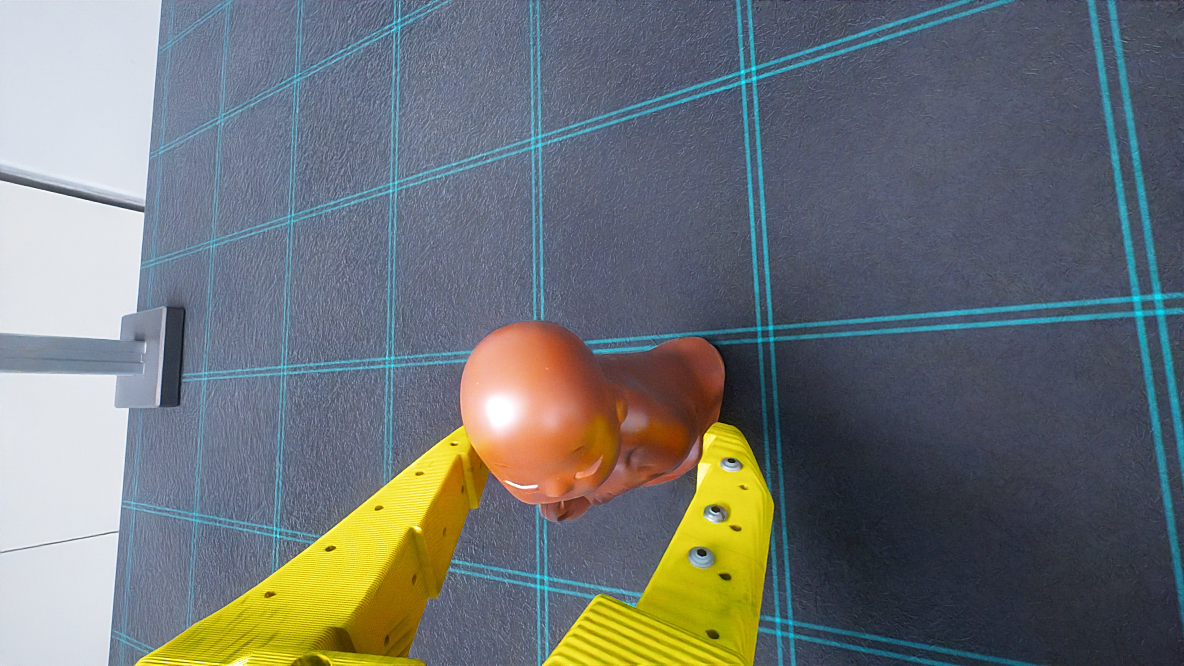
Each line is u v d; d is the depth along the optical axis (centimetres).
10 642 118.7
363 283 25.5
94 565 131.4
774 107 16.4
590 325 18.9
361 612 7.5
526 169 21.1
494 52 22.5
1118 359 11.9
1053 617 12.1
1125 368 11.9
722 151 17.1
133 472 35.7
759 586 7.8
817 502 14.7
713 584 7.7
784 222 15.9
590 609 6.1
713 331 16.7
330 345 26.3
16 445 121.5
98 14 136.7
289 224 29.1
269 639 6.9
